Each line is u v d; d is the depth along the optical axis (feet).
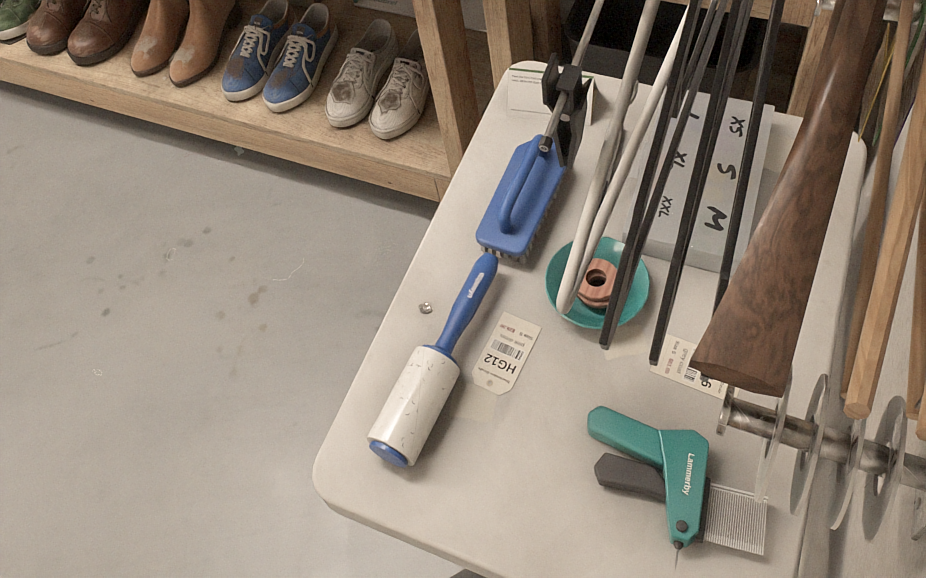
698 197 1.868
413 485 2.723
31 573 5.081
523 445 2.755
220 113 6.173
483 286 3.002
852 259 3.954
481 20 6.378
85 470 5.425
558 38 6.811
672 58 2.125
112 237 6.522
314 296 5.984
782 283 1.510
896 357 2.481
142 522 5.181
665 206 3.093
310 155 6.088
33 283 6.355
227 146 6.935
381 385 2.941
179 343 5.893
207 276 6.198
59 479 5.411
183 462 5.376
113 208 6.693
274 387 5.606
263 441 5.393
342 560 4.905
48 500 5.337
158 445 5.465
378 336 3.055
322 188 6.553
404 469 2.757
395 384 2.809
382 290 5.945
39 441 5.584
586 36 1.644
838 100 1.529
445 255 3.224
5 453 5.564
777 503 2.556
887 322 1.453
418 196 6.393
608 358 2.897
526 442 2.760
